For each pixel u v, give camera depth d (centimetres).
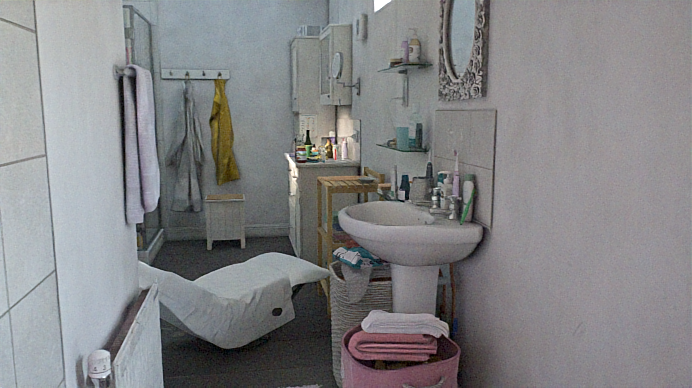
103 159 140.4
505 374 187.5
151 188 165.6
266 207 546.3
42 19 99.5
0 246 77.8
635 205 123.0
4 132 80.2
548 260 158.9
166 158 512.0
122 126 164.0
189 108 509.5
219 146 518.3
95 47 135.7
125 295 161.5
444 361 179.3
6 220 80.0
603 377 135.8
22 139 86.7
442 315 233.3
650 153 118.0
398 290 218.1
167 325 324.3
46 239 95.9
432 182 239.2
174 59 510.6
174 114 517.8
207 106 522.1
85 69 126.4
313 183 403.9
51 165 102.0
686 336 109.8
